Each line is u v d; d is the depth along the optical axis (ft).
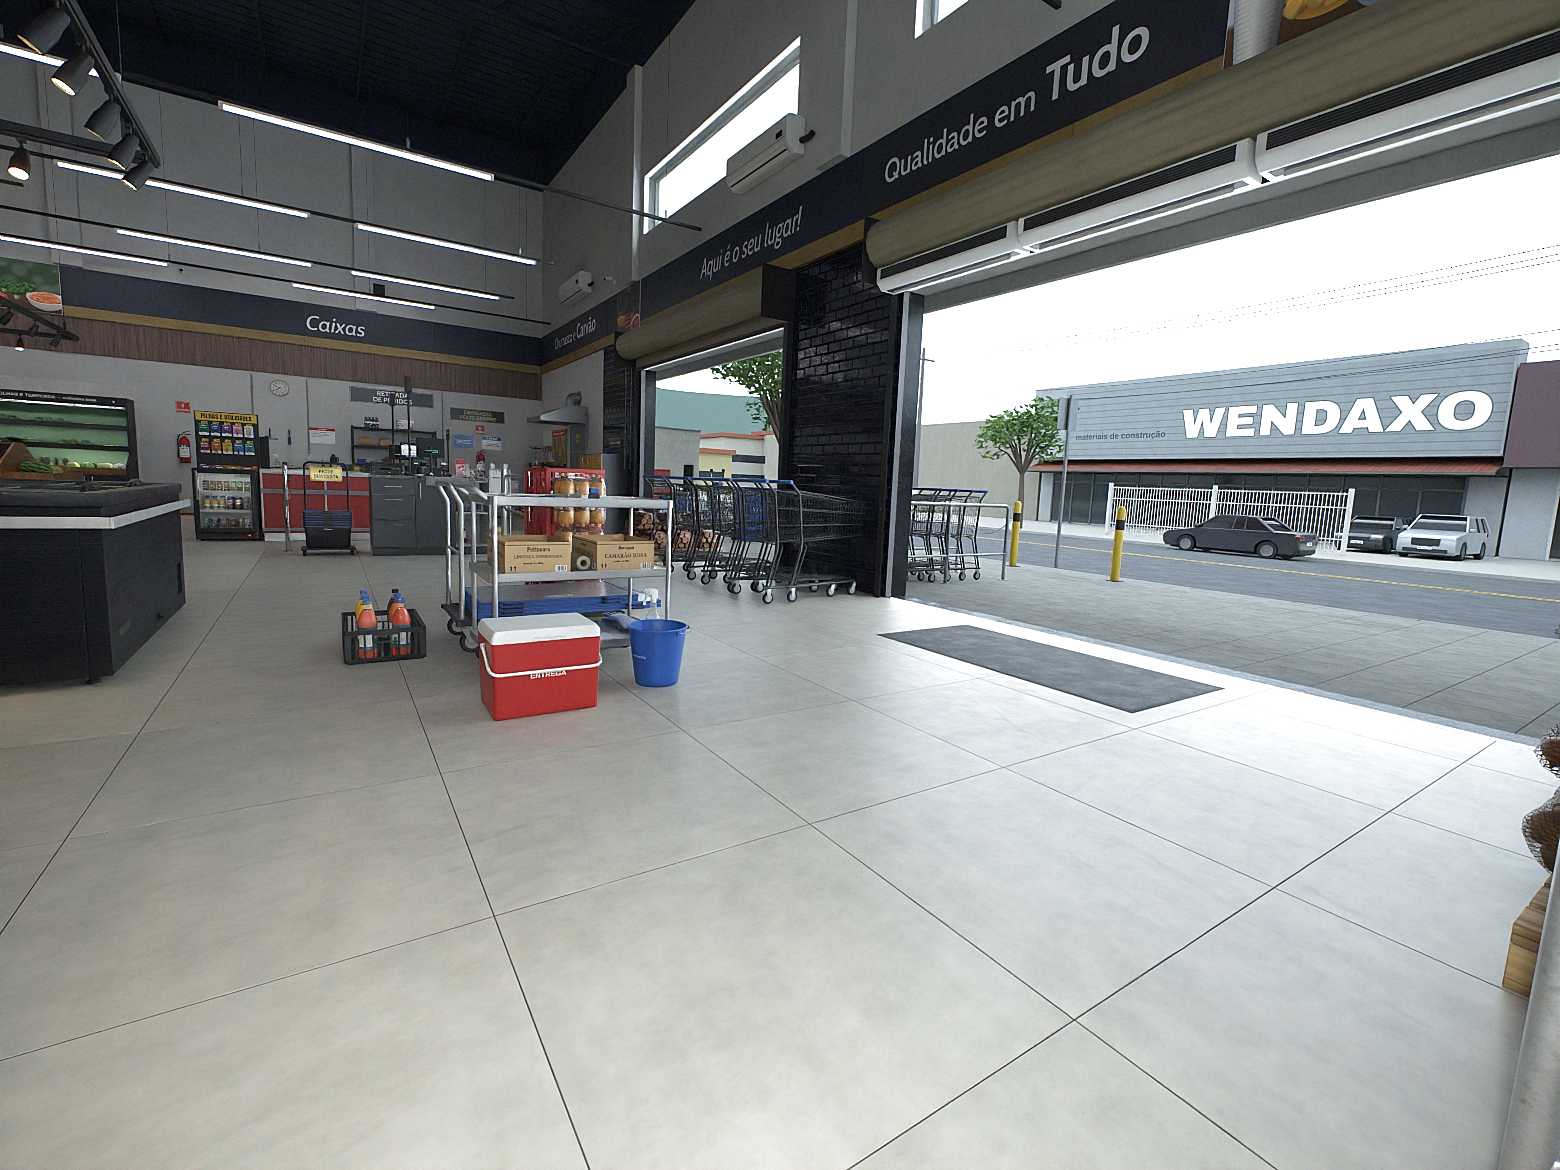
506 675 8.835
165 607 12.835
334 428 44.950
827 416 22.638
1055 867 5.989
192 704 9.049
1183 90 11.992
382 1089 3.566
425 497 25.475
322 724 8.550
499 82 41.210
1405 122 9.800
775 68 25.143
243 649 11.807
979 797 7.304
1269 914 5.436
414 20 35.858
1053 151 14.045
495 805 6.663
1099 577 28.318
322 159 42.898
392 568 22.112
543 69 39.693
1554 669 14.746
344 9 35.175
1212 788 7.798
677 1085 3.666
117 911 4.870
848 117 21.080
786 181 24.214
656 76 33.028
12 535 8.920
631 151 34.886
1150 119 12.351
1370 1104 3.736
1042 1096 3.697
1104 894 5.612
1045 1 14.944
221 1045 3.792
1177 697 11.308
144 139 12.470
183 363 40.450
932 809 6.981
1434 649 16.349
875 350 20.582
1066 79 14.946
